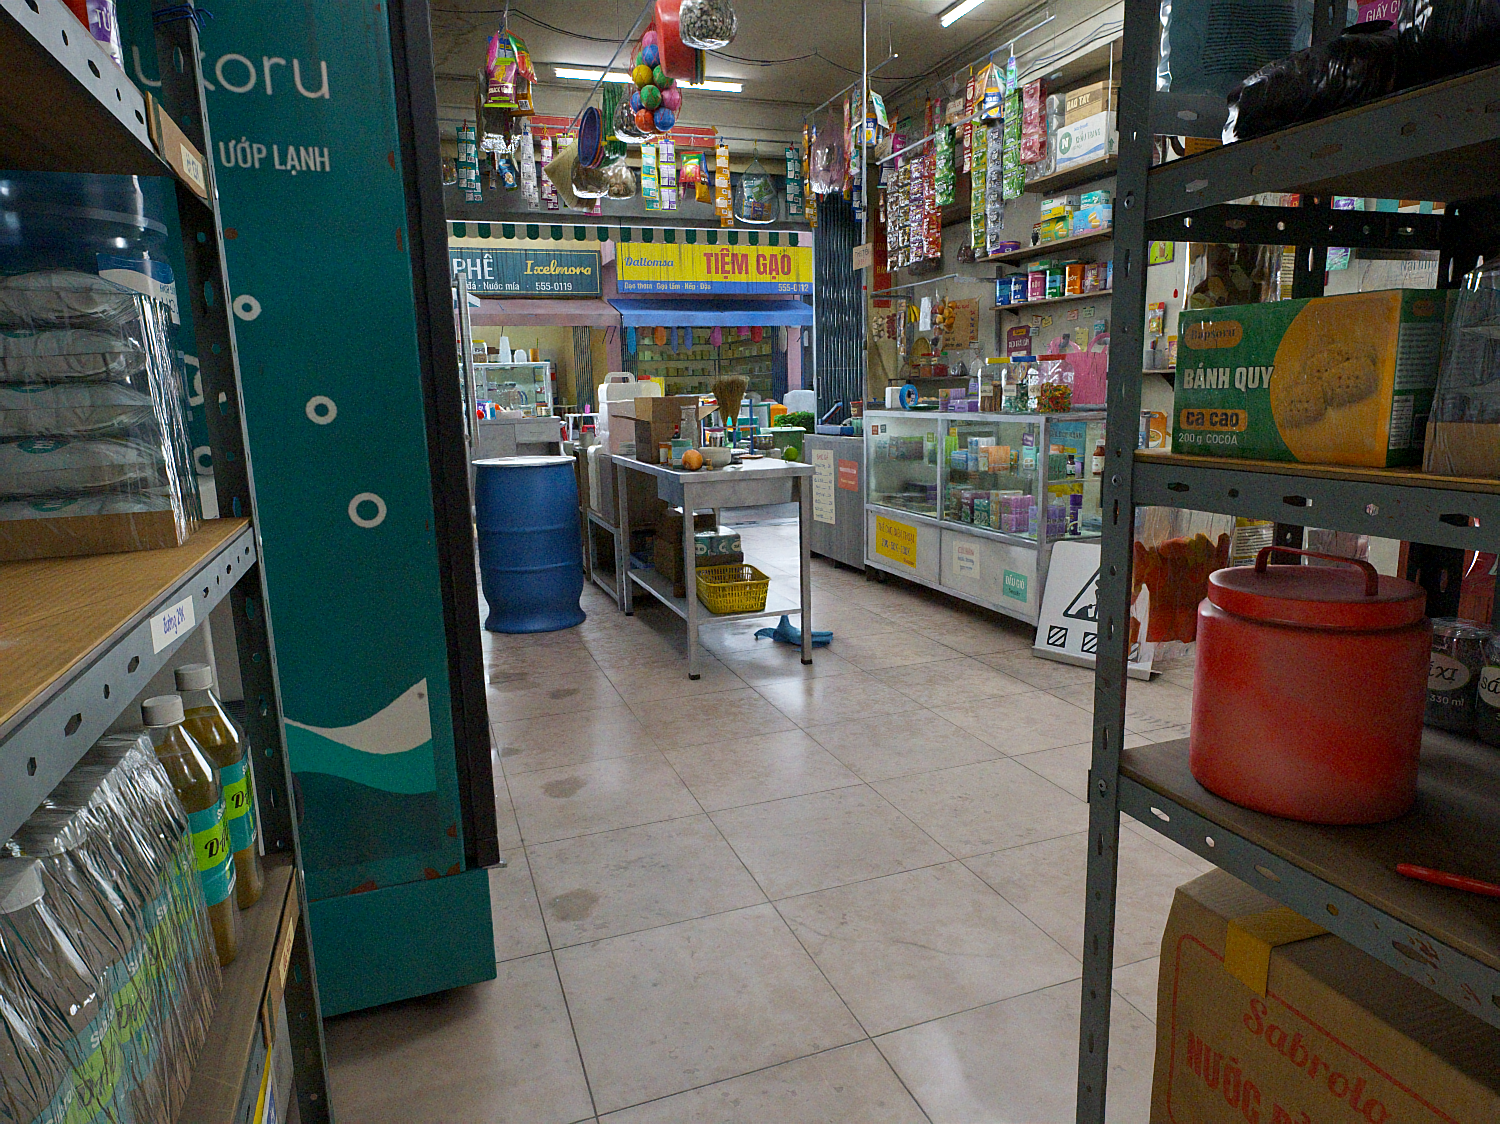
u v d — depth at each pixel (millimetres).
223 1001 882
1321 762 815
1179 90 1029
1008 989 1654
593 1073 1478
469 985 1706
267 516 1394
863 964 1736
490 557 4159
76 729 486
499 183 6297
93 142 872
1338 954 844
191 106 1012
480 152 6087
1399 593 824
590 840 2244
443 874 1577
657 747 2814
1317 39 953
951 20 4880
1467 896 711
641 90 3955
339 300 1379
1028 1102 1395
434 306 1424
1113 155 4690
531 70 4347
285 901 1072
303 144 1331
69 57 578
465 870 1595
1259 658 831
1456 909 694
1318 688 805
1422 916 687
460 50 5292
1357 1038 776
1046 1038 1529
